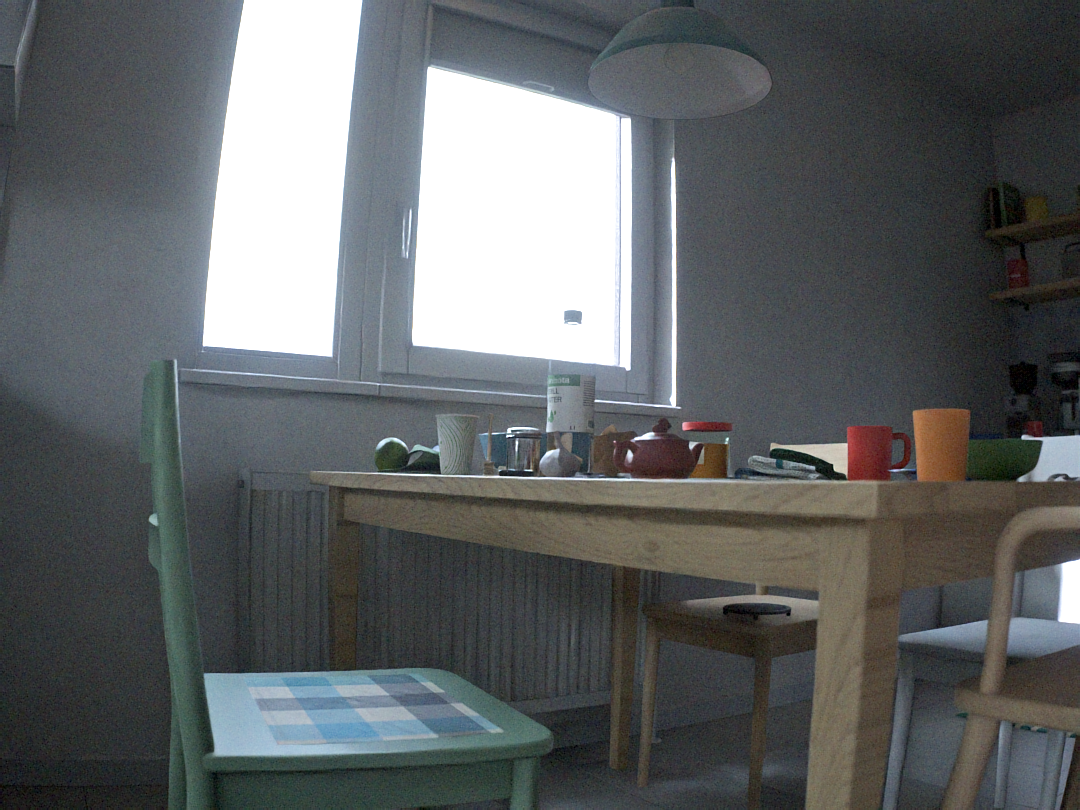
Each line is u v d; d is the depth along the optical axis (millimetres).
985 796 1774
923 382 3289
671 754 2293
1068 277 3276
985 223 3644
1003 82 3357
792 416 2884
